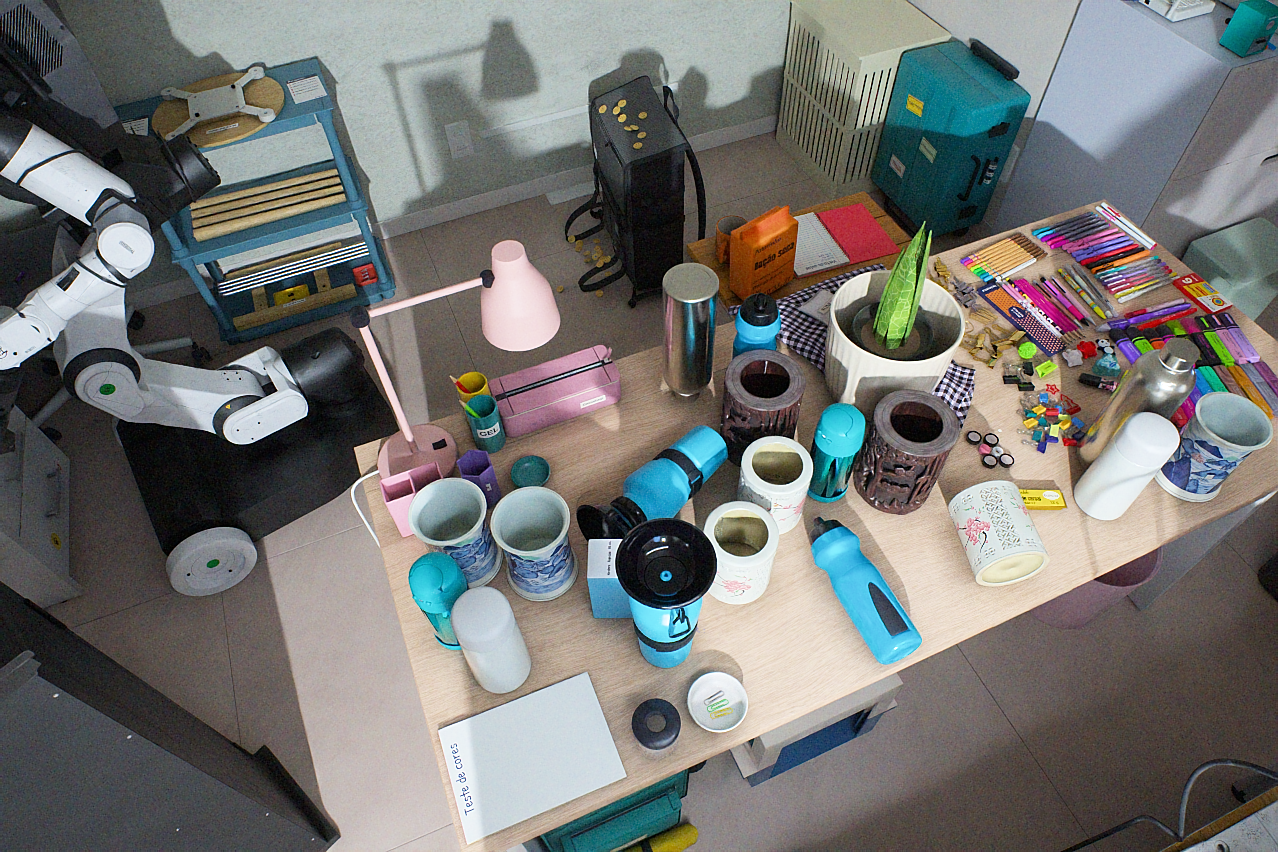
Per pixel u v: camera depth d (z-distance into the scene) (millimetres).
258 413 1961
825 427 1146
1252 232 2254
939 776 1722
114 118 1361
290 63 2279
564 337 2524
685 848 1625
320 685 1875
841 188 2848
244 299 2605
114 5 2003
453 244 2803
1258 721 1769
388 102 2479
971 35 2491
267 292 2616
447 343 2521
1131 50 1987
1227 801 1672
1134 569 1819
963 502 1173
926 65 2413
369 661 1907
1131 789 1693
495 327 1139
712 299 1191
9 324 1239
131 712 1102
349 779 1747
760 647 1131
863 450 1230
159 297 2646
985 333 1478
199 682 1884
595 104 2448
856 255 2051
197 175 1549
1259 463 1293
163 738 1144
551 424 1369
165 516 1913
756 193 2933
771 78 2983
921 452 1129
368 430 2117
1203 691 1813
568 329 2544
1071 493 1268
